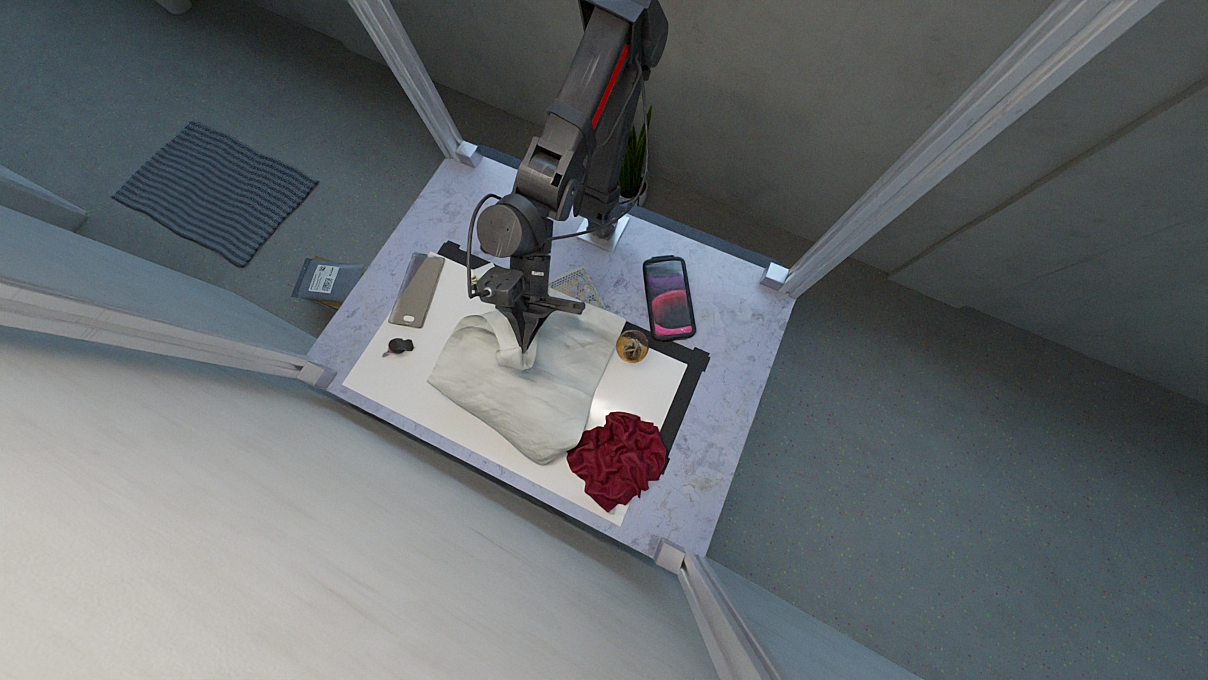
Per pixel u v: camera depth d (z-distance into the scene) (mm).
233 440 464
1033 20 798
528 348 595
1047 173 1030
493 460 699
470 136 1856
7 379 366
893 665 1200
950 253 1362
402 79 694
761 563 1330
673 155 1616
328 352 761
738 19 1048
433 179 875
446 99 1921
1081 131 920
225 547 302
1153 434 1444
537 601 463
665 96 1376
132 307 758
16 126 1885
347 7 1723
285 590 292
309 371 714
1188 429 1449
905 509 1376
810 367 1524
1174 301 1178
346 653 267
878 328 1568
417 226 840
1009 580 1312
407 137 1857
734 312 779
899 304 1597
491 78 1729
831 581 1314
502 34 1479
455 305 785
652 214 849
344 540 386
